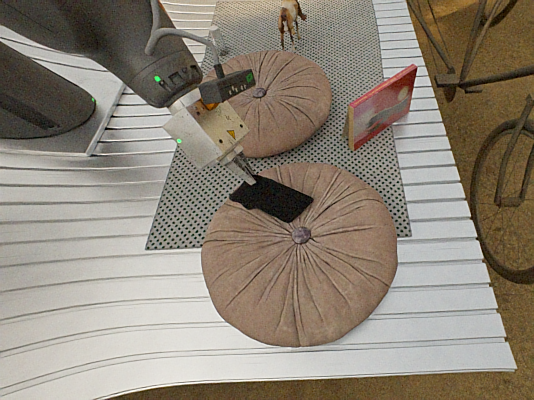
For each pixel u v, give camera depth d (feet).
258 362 1.721
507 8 6.401
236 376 1.690
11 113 2.520
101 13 1.158
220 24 3.570
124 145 2.641
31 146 2.577
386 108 2.374
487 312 1.832
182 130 1.372
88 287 2.002
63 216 2.290
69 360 1.803
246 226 1.831
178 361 1.744
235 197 1.731
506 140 5.531
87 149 2.570
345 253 1.710
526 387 3.615
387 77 2.940
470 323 1.769
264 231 1.853
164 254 2.122
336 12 3.586
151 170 2.482
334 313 1.558
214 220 1.888
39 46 3.260
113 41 1.198
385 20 3.452
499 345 1.702
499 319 1.771
